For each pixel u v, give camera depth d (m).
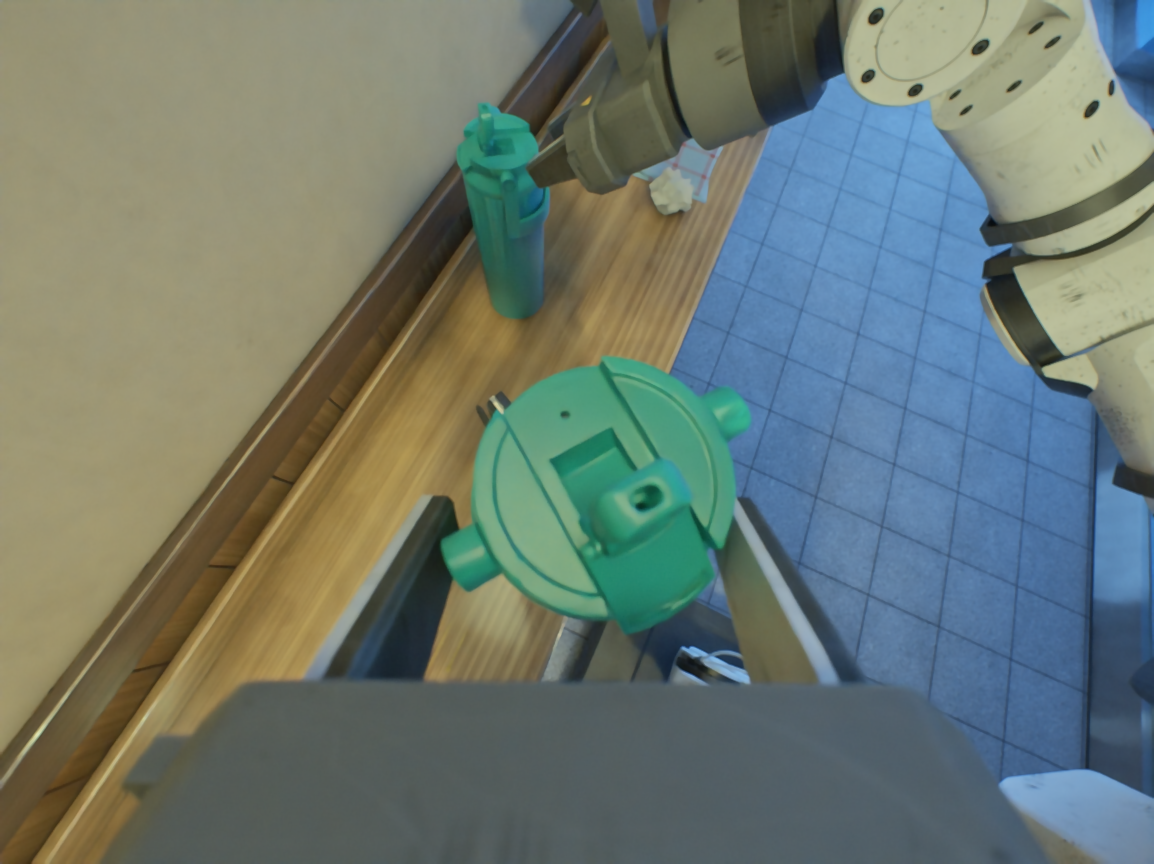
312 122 0.306
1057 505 1.703
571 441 0.114
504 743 0.051
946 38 0.190
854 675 0.069
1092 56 0.217
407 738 0.051
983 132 0.243
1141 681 0.308
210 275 0.284
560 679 1.359
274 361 0.363
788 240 2.009
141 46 0.208
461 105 0.451
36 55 0.180
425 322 0.515
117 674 0.331
